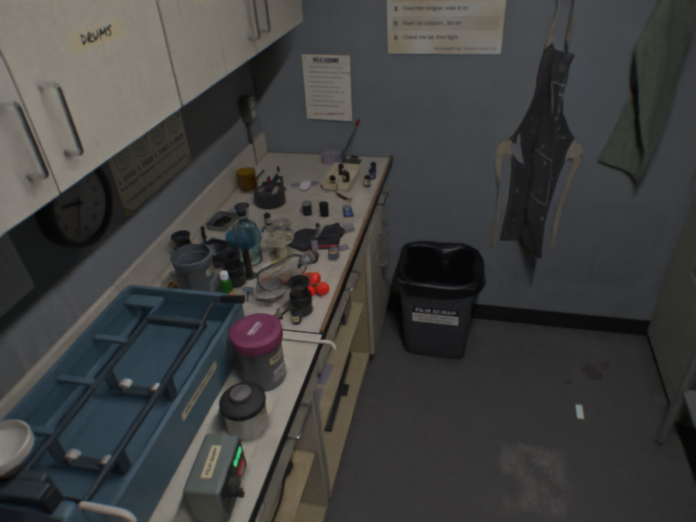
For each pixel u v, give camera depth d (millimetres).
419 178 2411
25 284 1207
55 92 835
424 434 2225
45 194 832
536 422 2251
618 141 2137
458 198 2428
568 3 1907
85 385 1165
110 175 1462
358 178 2215
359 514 1954
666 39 1819
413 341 2549
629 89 2025
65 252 1322
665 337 2346
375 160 2354
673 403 2008
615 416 2258
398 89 2204
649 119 1960
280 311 1527
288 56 2222
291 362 1359
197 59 1239
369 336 2417
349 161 2320
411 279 2523
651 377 2423
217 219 1949
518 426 2238
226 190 2103
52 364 1284
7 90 752
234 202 2086
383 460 2133
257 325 1244
